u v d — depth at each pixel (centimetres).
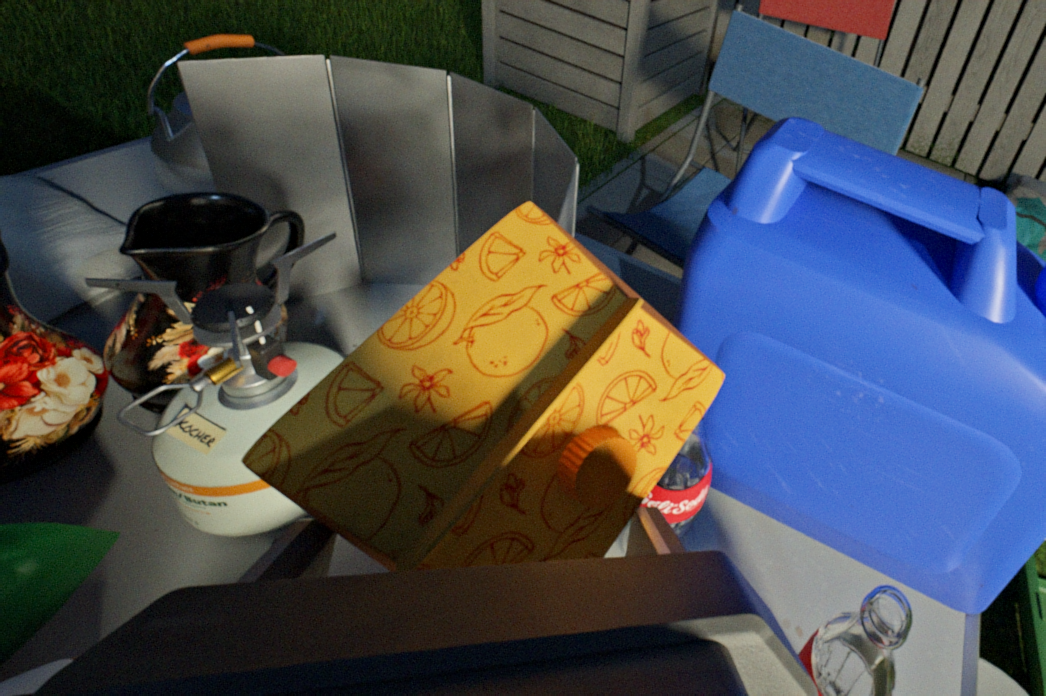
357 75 47.3
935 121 261.2
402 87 48.5
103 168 62.2
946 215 36.5
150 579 35.7
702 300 39.1
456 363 15.5
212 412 36.6
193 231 42.5
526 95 234.2
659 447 18.0
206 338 34.1
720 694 8.9
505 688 8.4
